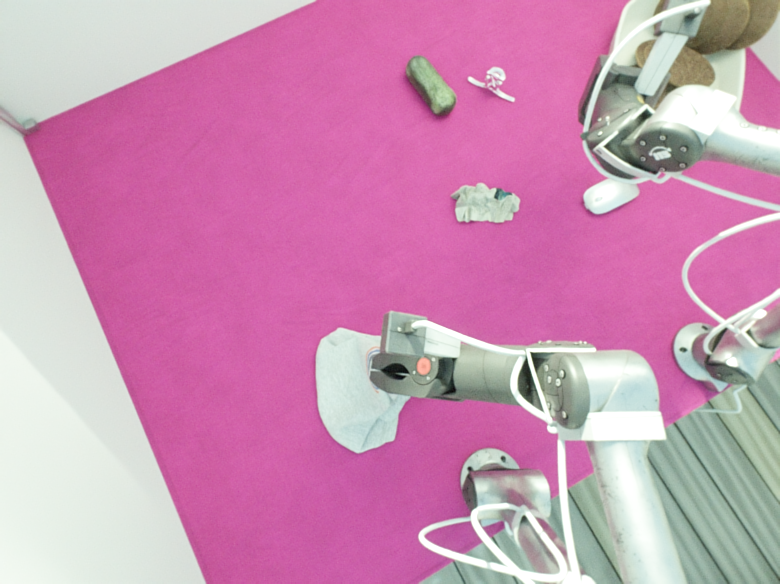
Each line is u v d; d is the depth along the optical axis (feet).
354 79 3.168
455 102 2.993
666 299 2.805
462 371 1.657
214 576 2.435
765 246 2.889
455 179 2.991
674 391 2.674
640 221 2.926
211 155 3.025
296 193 2.963
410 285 2.819
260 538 2.479
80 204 2.937
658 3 3.091
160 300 2.790
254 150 3.035
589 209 2.923
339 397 2.594
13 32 2.518
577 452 2.591
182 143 3.045
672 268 2.852
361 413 2.492
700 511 4.822
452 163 3.019
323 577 2.436
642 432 1.142
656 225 2.920
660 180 1.723
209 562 2.451
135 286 2.810
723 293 2.816
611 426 1.148
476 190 2.922
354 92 3.144
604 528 4.777
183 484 2.542
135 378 2.678
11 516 1.548
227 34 3.204
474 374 1.621
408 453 2.585
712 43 3.036
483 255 2.868
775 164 1.435
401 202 2.951
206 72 3.176
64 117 3.086
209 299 2.793
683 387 2.680
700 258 2.869
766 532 4.776
